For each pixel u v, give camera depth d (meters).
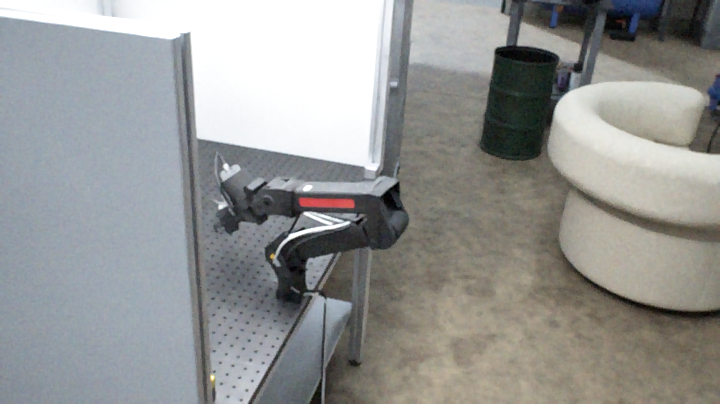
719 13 6.571
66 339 0.984
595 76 5.688
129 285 0.899
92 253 0.892
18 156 0.851
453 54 6.051
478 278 2.908
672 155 2.365
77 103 0.790
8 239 0.923
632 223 2.610
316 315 2.244
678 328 2.674
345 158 2.085
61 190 0.857
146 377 0.973
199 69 2.085
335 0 1.872
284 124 2.090
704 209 2.355
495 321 2.649
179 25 2.037
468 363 2.424
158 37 0.722
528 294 2.823
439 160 3.983
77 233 0.883
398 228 1.276
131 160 0.805
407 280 2.865
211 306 1.422
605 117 2.948
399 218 1.291
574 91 2.945
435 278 2.890
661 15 7.199
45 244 0.908
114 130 0.792
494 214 3.429
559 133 2.725
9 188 0.880
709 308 2.674
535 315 2.698
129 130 0.787
